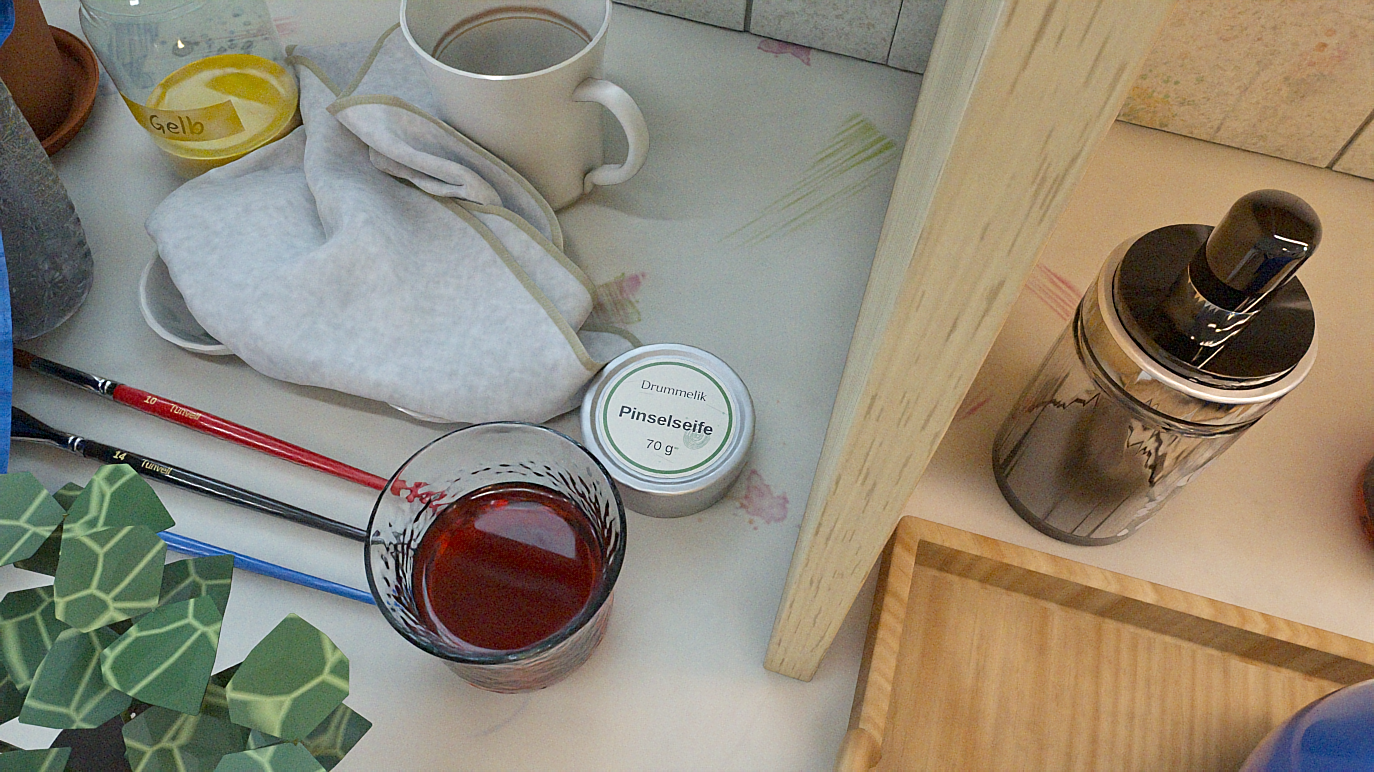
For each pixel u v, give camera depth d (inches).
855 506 8.81
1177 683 13.71
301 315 14.74
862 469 8.21
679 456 14.43
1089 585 13.44
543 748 13.21
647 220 18.01
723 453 14.49
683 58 20.27
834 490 8.68
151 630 8.54
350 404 15.83
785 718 13.52
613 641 13.99
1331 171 19.22
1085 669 13.77
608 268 17.41
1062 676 13.70
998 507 15.27
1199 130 19.25
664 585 14.44
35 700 8.72
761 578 14.54
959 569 14.18
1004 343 16.86
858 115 19.59
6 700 9.53
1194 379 11.20
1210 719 13.47
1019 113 4.80
